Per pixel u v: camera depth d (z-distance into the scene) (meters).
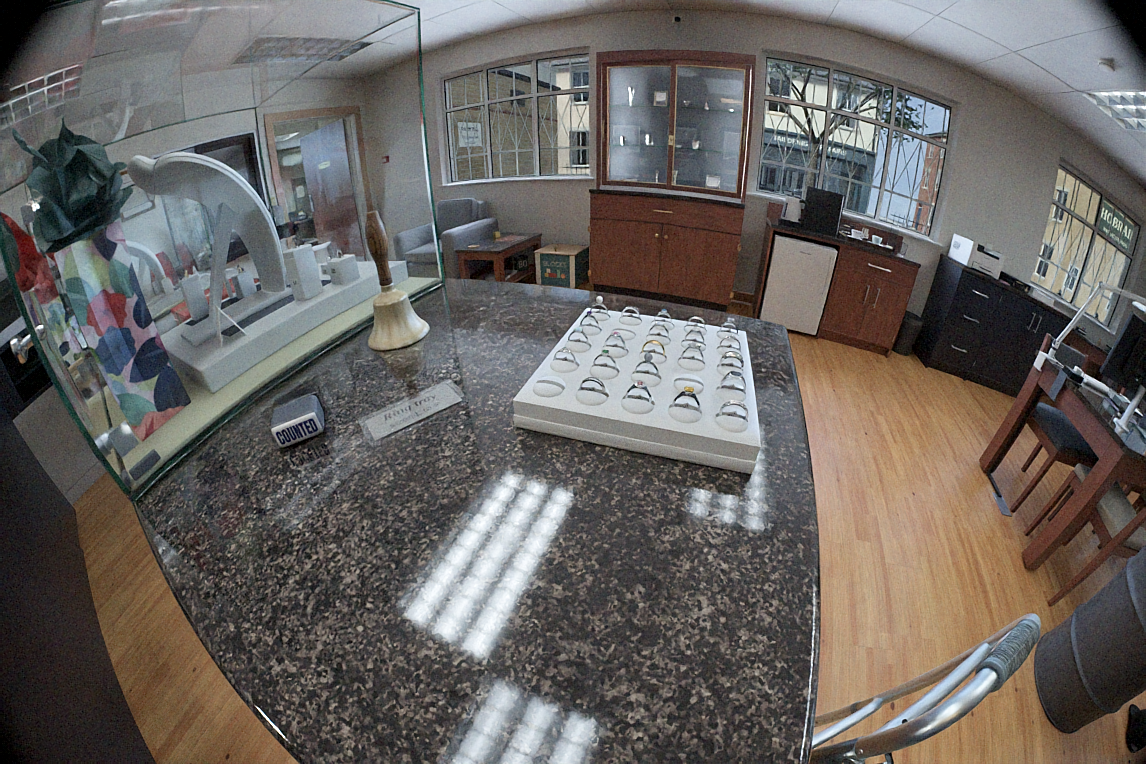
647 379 0.294
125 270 0.197
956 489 1.292
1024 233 1.521
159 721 0.481
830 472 1.465
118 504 1.147
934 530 1.137
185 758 0.435
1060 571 0.760
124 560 0.905
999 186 1.474
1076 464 0.800
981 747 0.432
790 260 2.305
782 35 1.683
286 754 0.583
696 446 0.254
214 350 0.347
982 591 0.858
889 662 0.777
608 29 2.104
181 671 0.656
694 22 1.863
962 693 0.167
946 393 1.987
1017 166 1.280
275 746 0.591
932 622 0.836
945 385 2.076
